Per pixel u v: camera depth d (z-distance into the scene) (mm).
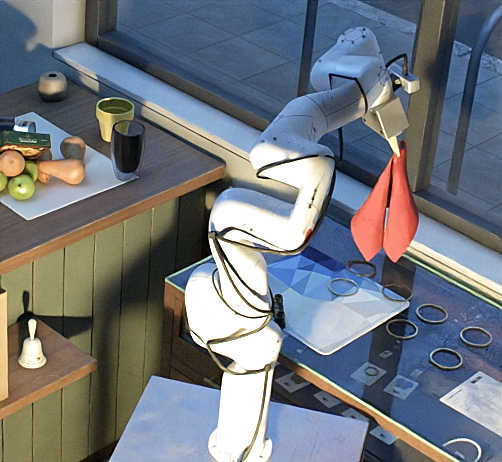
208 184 3878
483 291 3289
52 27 4160
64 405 3757
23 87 4088
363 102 2528
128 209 3549
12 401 3211
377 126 2740
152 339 3927
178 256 3859
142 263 3755
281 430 2818
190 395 2896
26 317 3501
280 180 2433
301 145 2408
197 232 3878
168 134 3897
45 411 3708
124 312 3784
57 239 3399
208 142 3822
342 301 3204
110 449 4075
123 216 3545
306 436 2807
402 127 2739
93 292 3655
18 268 3407
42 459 3783
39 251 3369
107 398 3885
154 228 3732
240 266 2438
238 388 2638
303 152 2397
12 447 3668
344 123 2533
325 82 2604
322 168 2395
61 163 3585
